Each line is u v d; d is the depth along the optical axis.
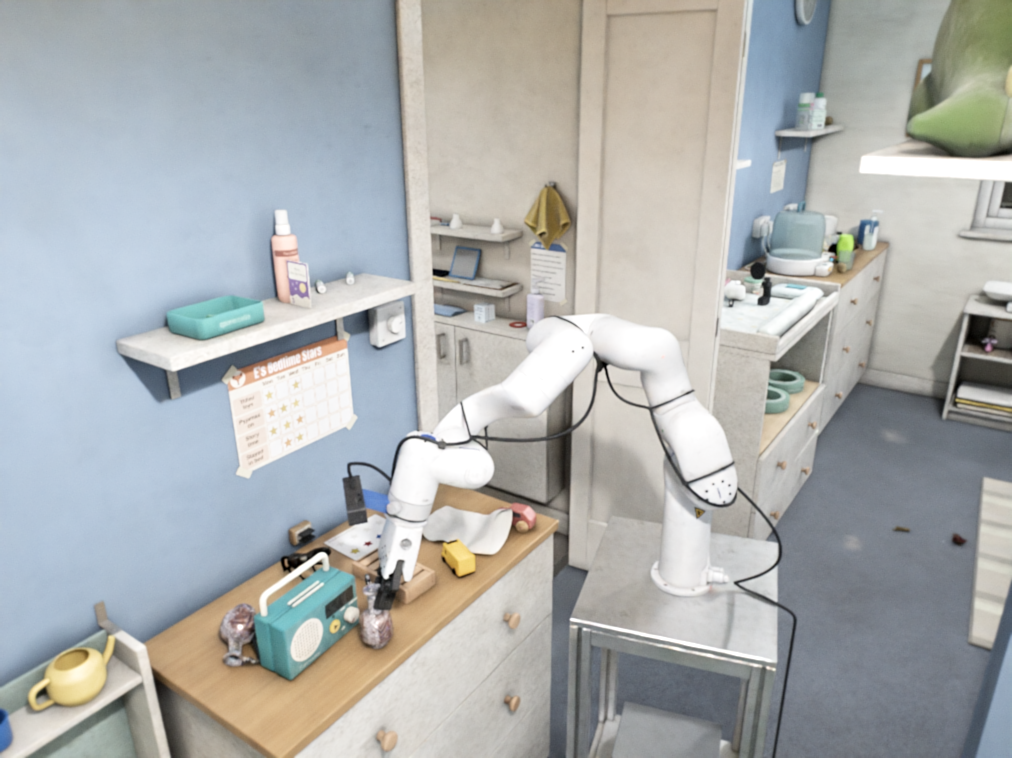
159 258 1.235
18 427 1.109
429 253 1.760
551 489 2.914
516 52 2.550
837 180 4.319
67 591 1.221
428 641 1.378
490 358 2.839
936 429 3.958
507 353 2.785
